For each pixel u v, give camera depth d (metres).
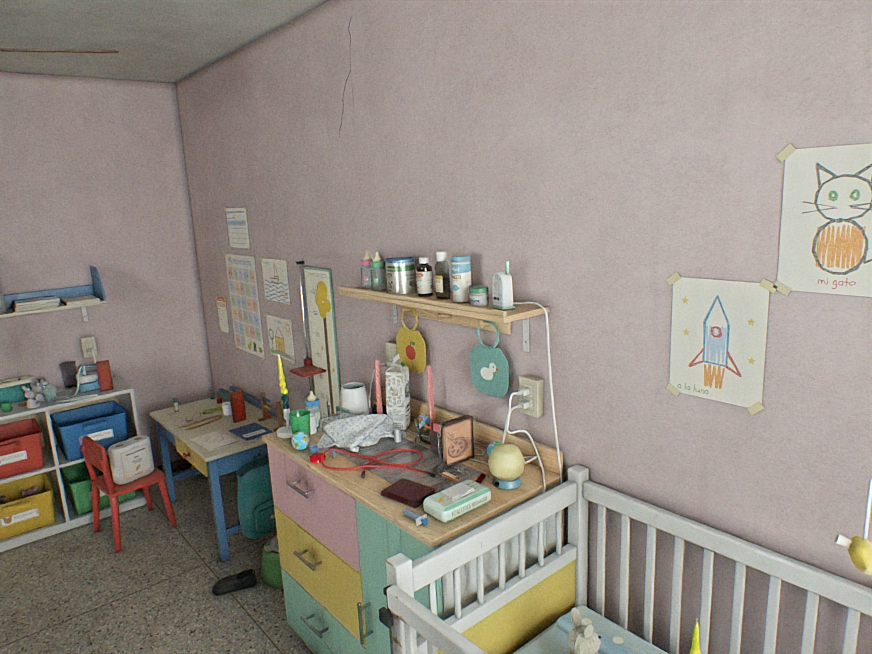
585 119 1.551
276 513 2.263
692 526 1.465
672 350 1.471
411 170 2.118
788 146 1.202
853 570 1.242
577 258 1.643
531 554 1.751
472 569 1.596
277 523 2.273
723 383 1.387
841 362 1.197
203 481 3.868
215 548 3.103
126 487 3.143
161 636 2.477
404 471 1.860
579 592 1.778
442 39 1.894
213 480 2.892
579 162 1.587
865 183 1.114
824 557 1.281
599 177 1.548
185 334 3.957
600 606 1.741
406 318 2.287
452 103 1.908
